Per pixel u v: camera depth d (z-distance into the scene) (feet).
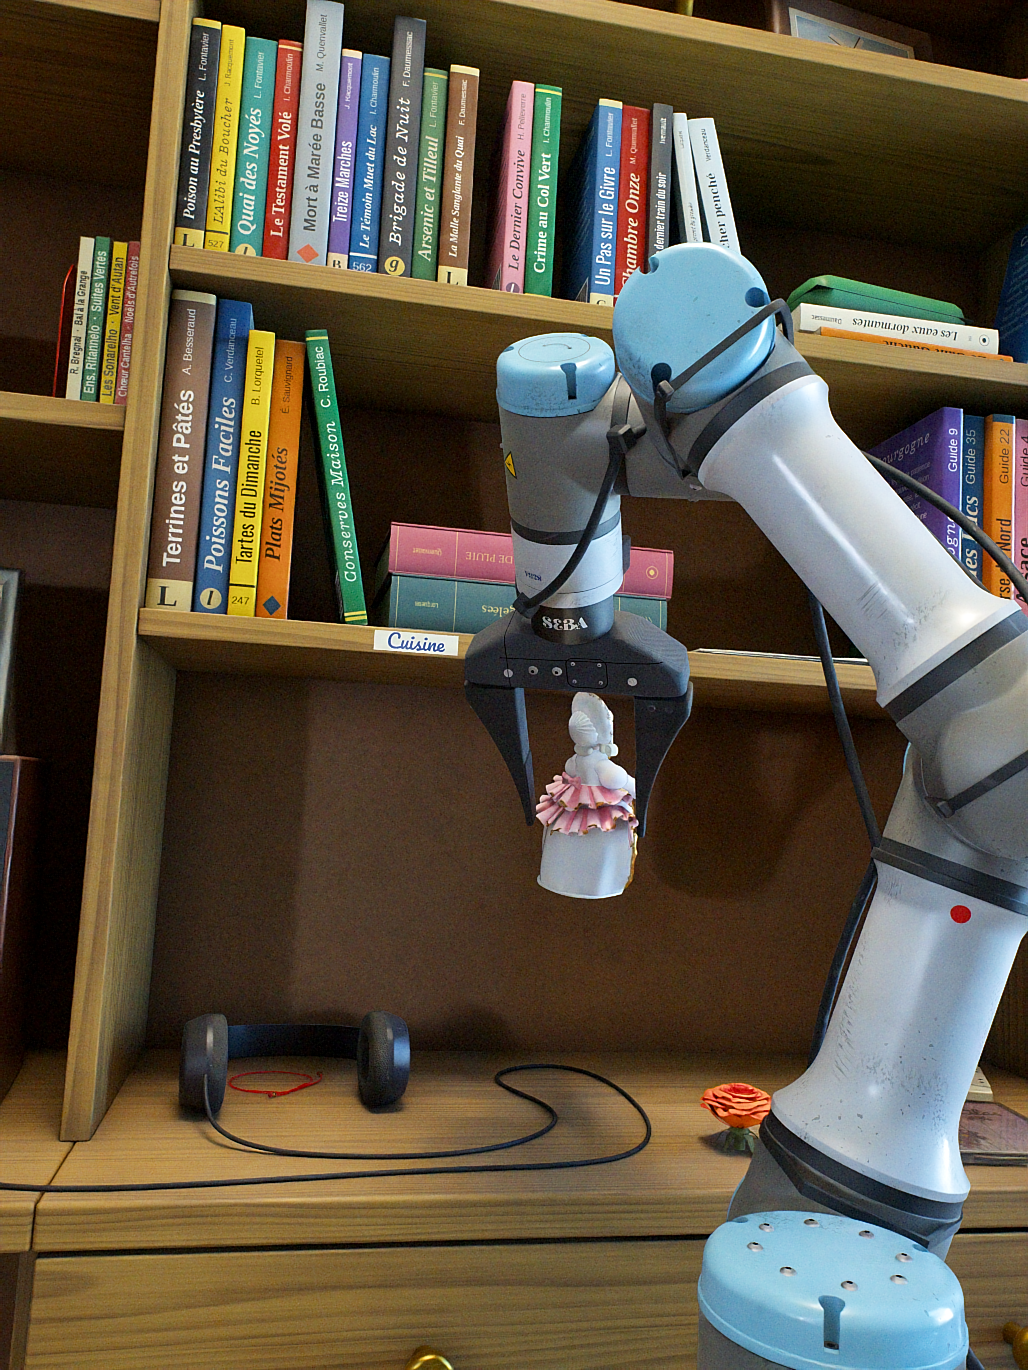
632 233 2.803
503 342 2.797
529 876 3.324
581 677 2.158
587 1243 2.134
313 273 2.555
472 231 3.465
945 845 1.539
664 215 2.791
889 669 1.352
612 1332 2.125
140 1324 1.965
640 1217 2.152
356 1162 2.242
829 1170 1.512
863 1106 1.538
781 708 3.382
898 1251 1.282
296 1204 2.030
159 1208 1.984
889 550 1.341
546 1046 3.289
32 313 3.183
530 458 1.849
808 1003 3.461
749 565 3.550
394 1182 2.141
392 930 3.231
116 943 2.441
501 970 3.283
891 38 3.350
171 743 3.155
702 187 2.842
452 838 3.288
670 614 3.484
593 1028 3.322
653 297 1.381
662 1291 2.151
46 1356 1.932
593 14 2.750
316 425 2.640
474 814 3.307
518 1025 3.279
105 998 2.347
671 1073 3.106
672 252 1.381
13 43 2.636
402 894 3.245
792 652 3.554
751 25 3.720
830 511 1.364
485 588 2.609
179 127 2.520
